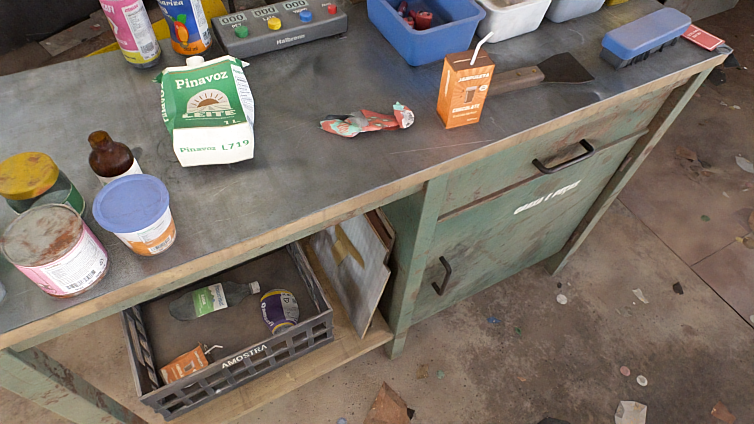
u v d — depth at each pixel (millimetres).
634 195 1792
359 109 744
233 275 1298
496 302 1501
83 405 717
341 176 660
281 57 814
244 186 642
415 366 1368
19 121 695
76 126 694
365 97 761
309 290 1250
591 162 1041
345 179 657
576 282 1557
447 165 699
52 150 665
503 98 775
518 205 1023
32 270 486
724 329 1482
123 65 782
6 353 548
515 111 757
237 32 778
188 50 780
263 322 1221
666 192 1808
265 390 1133
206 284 1279
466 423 1283
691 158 1919
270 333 1205
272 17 824
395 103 756
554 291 1534
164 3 718
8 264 557
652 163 1896
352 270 1151
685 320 1494
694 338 1459
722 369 1405
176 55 804
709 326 1485
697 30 912
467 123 733
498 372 1369
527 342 1427
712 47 880
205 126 617
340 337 1219
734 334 1473
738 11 2610
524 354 1404
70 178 637
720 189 1829
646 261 1618
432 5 900
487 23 831
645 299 1529
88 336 1380
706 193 1813
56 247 491
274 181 649
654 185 1826
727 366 1411
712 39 895
